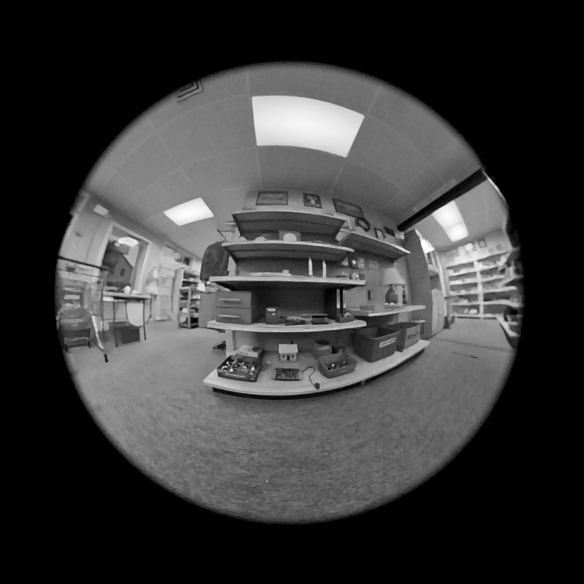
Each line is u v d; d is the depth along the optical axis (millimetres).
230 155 606
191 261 3259
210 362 836
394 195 931
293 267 1108
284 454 158
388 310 676
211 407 345
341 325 654
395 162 433
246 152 618
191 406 291
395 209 1198
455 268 1163
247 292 669
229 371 521
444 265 1571
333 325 650
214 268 1208
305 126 341
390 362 569
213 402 387
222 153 545
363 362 683
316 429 286
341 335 1075
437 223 906
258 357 798
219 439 172
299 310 1067
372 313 661
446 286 1558
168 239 1914
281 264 1101
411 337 699
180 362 659
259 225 1015
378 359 650
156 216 1027
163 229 1474
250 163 785
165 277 2012
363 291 1151
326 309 1016
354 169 777
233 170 835
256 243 740
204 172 717
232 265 1110
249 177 1006
